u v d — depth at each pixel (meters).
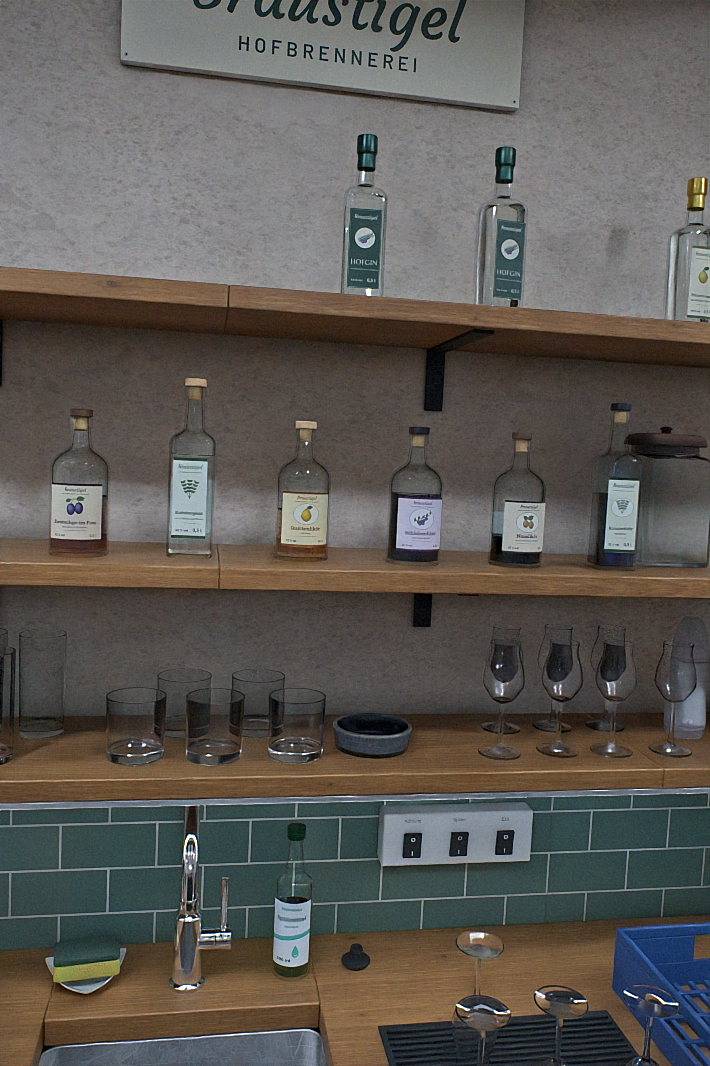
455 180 1.442
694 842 1.618
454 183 1.443
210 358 1.400
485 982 1.393
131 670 1.421
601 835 1.584
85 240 1.352
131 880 1.443
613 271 1.503
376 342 1.402
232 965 1.406
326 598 1.467
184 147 1.365
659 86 1.488
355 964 1.408
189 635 1.433
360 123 1.408
